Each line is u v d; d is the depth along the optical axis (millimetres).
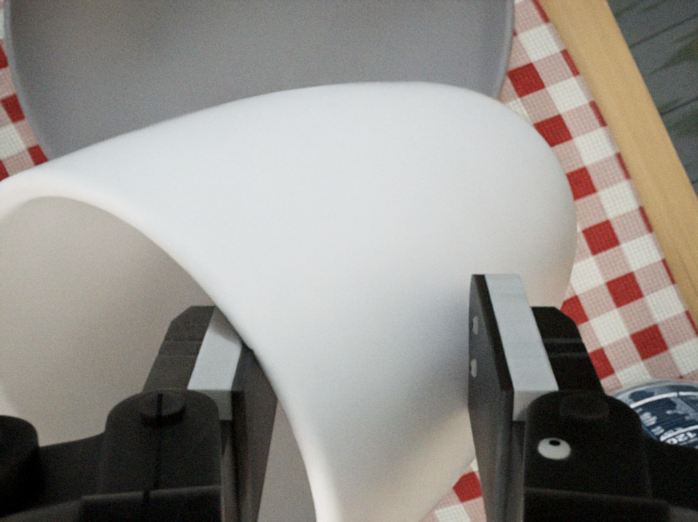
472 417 144
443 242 150
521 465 107
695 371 370
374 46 359
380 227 143
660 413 326
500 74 320
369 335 133
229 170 138
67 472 105
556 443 99
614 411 106
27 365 181
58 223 170
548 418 105
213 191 133
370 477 132
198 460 99
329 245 135
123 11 358
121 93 357
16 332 178
